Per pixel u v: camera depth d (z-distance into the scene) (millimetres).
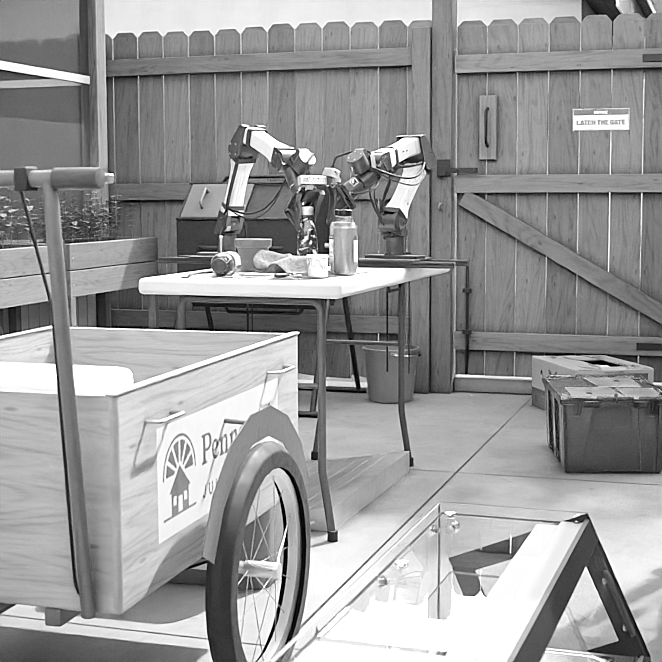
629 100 5788
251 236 5586
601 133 5843
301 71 6305
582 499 4012
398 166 4020
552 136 5914
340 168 6297
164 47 6519
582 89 5848
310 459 4639
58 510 2027
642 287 5861
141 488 2077
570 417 4347
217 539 2204
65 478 1989
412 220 6083
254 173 6441
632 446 4362
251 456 2342
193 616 2911
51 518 2032
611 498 4022
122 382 2282
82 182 1826
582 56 5795
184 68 6455
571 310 5974
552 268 5980
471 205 6030
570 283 5962
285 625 2554
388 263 4007
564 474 4371
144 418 2081
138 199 6613
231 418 2461
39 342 2930
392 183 6184
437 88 6002
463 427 5262
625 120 5803
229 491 2253
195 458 2292
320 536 3593
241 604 2996
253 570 2425
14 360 2826
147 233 6662
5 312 5122
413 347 6002
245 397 2532
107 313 5962
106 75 6594
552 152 5922
